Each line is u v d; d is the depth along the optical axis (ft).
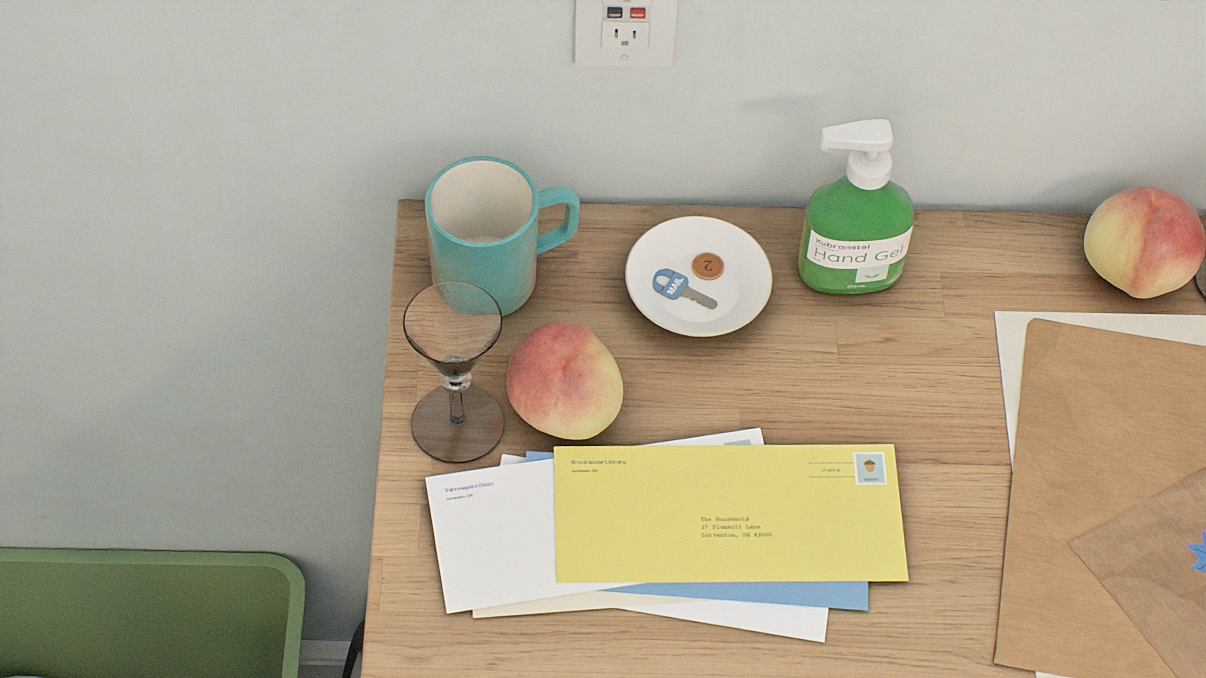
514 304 5.441
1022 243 5.603
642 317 5.466
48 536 7.276
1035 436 5.270
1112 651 4.958
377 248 5.952
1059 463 5.231
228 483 6.977
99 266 6.046
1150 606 5.017
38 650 7.730
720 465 5.190
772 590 5.032
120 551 7.316
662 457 5.200
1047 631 4.984
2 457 6.874
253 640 7.654
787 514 5.126
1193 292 5.521
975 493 5.191
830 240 5.322
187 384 6.517
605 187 5.717
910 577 5.065
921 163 5.612
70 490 7.031
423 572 5.062
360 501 7.053
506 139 5.567
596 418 5.127
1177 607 5.017
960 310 5.485
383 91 5.427
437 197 5.349
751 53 5.287
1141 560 5.083
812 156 5.597
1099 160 5.589
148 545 7.313
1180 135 5.504
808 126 5.502
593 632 4.980
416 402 5.321
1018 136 5.518
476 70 5.357
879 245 5.336
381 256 5.981
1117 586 5.045
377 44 5.288
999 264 5.565
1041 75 5.332
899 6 5.146
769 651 4.957
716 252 5.537
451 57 5.320
